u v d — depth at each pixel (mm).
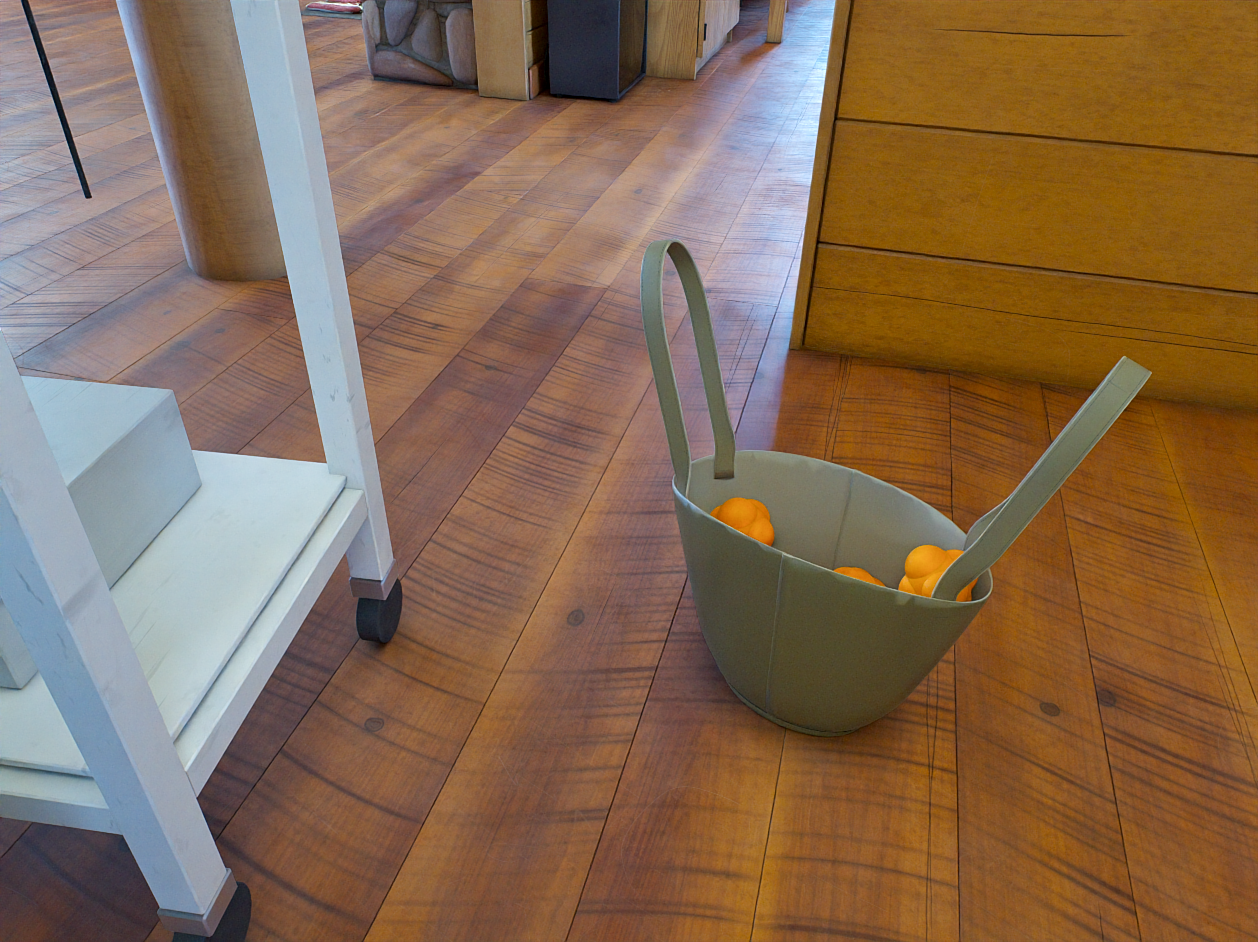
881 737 893
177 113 1546
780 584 773
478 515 1162
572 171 2284
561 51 2782
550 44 2779
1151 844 805
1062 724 911
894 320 1476
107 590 507
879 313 1476
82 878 760
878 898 760
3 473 426
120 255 1804
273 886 758
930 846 799
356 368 811
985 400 1419
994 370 1478
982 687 947
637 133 2568
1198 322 1354
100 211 1996
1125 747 889
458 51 2869
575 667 958
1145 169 1261
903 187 1358
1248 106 1189
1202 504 1212
